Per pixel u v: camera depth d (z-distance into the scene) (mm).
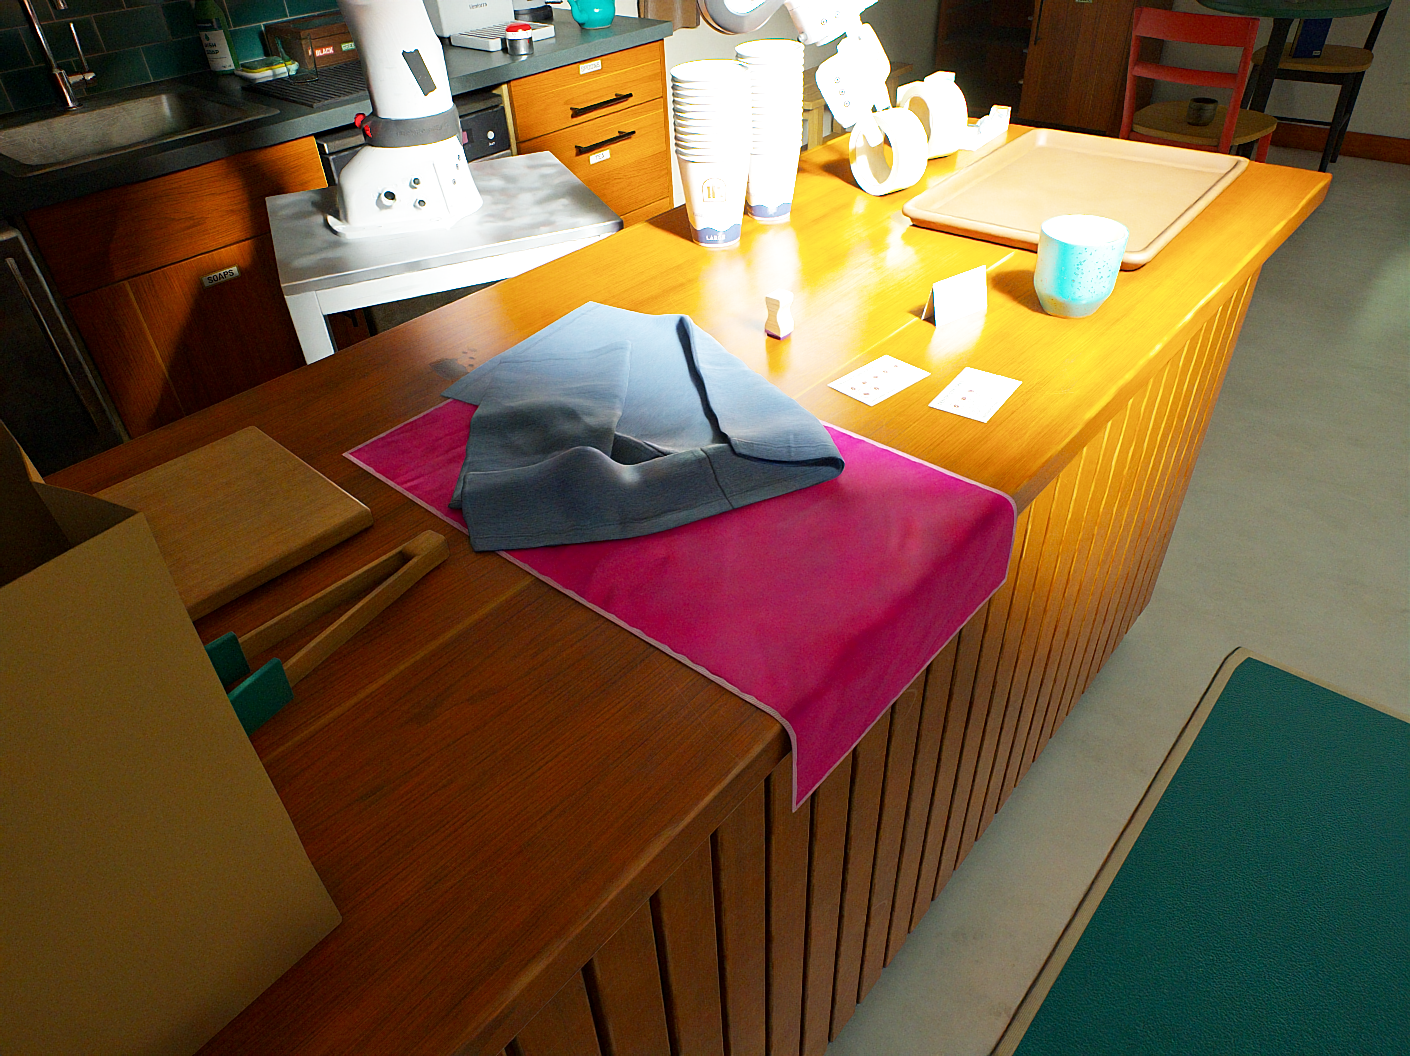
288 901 447
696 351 925
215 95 2044
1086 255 924
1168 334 947
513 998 453
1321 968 1346
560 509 734
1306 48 3667
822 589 665
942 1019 1318
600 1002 638
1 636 301
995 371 902
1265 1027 1286
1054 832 1544
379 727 584
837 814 860
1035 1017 1310
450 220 1342
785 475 775
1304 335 2849
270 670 582
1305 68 3625
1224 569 2032
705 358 917
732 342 974
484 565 705
